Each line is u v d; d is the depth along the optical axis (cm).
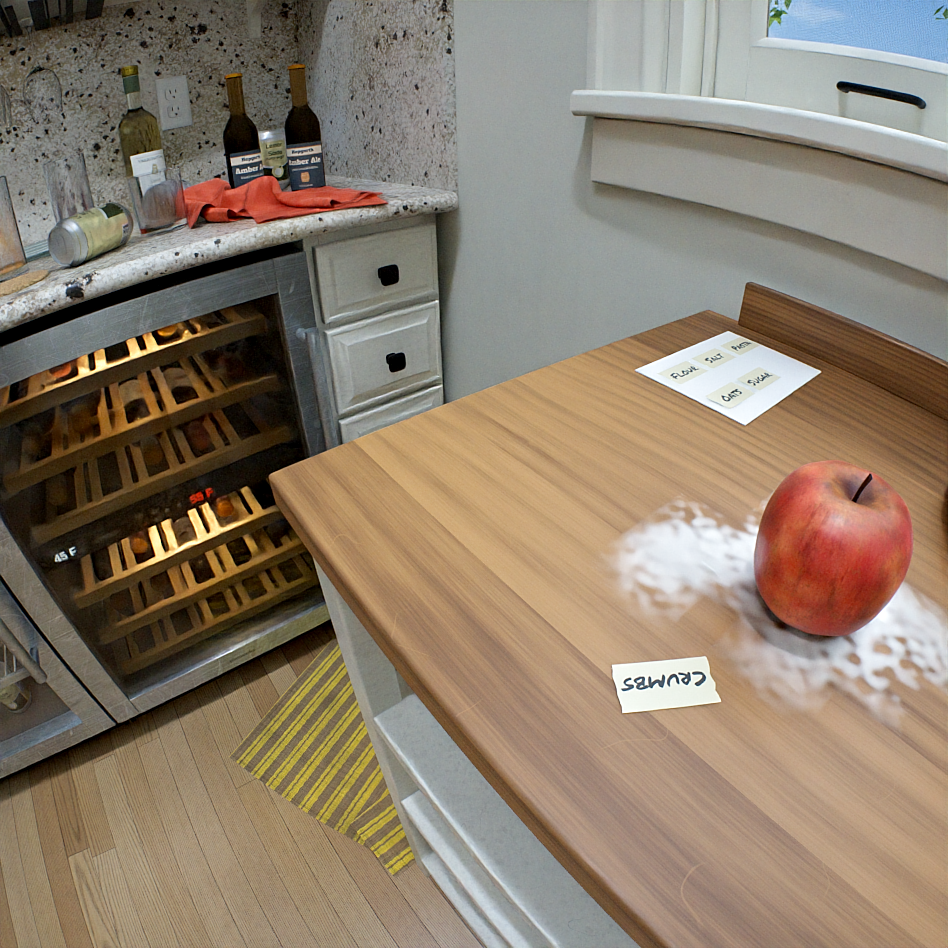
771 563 19.5
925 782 14.8
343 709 108.9
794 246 44.9
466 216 83.5
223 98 98.9
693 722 18.5
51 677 78.0
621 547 26.2
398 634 22.4
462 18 64.6
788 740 17.4
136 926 68.5
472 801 37.9
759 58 42.3
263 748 100.8
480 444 33.6
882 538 16.5
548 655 21.4
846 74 36.3
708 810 15.7
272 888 78.0
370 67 83.6
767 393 38.3
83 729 86.7
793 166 40.0
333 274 79.3
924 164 28.9
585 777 17.1
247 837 85.4
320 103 102.8
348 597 25.5
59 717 86.1
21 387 79.5
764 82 43.3
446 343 103.3
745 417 35.5
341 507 29.1
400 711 44.4
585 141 59.3
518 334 85.0
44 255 72.0
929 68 29.9
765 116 37.7
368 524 28.0
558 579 24.7
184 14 83.5
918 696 17.8
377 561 25.9
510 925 45.0
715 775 16.7
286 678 115.0
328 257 77.6
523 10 56.3
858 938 11.1
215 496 91.3
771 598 20.0
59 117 80.0
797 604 18.8
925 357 35.5
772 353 44.4
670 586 24.0
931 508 27.3
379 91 84.6
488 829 36.0
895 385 38.6
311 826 88.2
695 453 32.4
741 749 17.4
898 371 38.0
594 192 61.8
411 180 88.1
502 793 18.2
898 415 36.3
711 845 14.7
